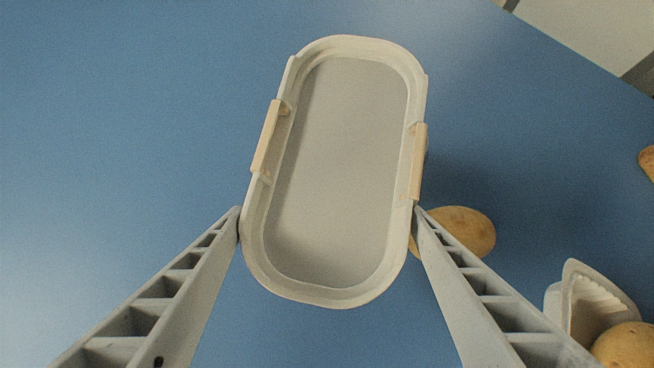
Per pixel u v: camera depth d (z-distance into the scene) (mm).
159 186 407
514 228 406
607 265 394
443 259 120
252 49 496
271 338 348
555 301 285
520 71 502
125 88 459
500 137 455
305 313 359
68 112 441
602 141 460
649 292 384
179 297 98
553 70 506
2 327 341
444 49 512
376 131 184
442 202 415
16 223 382
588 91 493
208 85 467
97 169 411
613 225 413
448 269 116
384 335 354
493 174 433
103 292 358
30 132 427
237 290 364
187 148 428
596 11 624
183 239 383
